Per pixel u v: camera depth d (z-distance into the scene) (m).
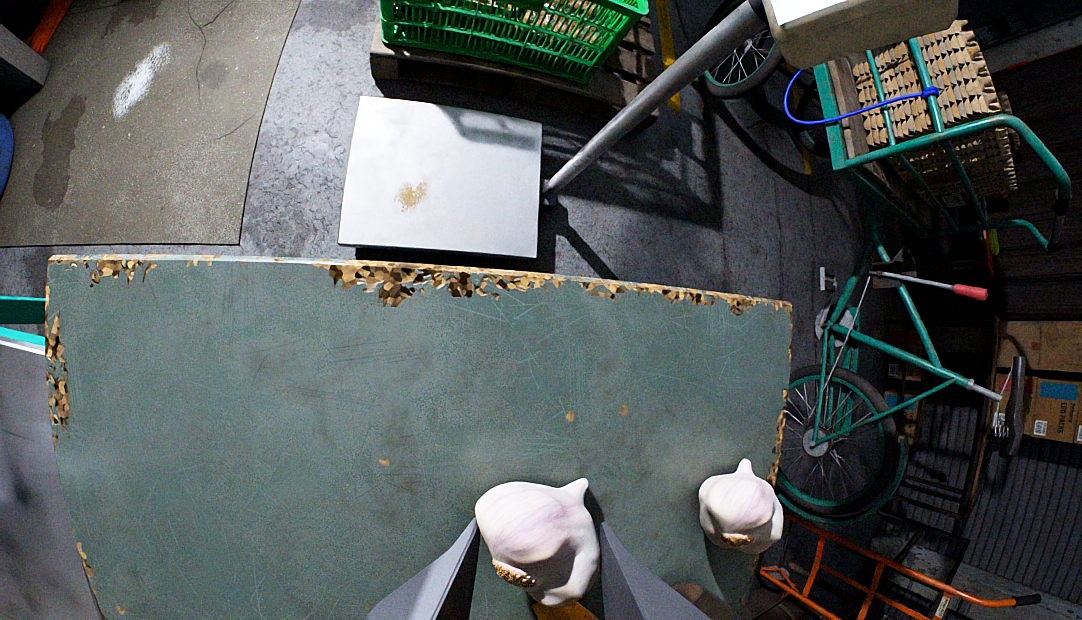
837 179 1.637
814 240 1.507
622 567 0.111
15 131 0.378
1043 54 0.746
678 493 0.207
